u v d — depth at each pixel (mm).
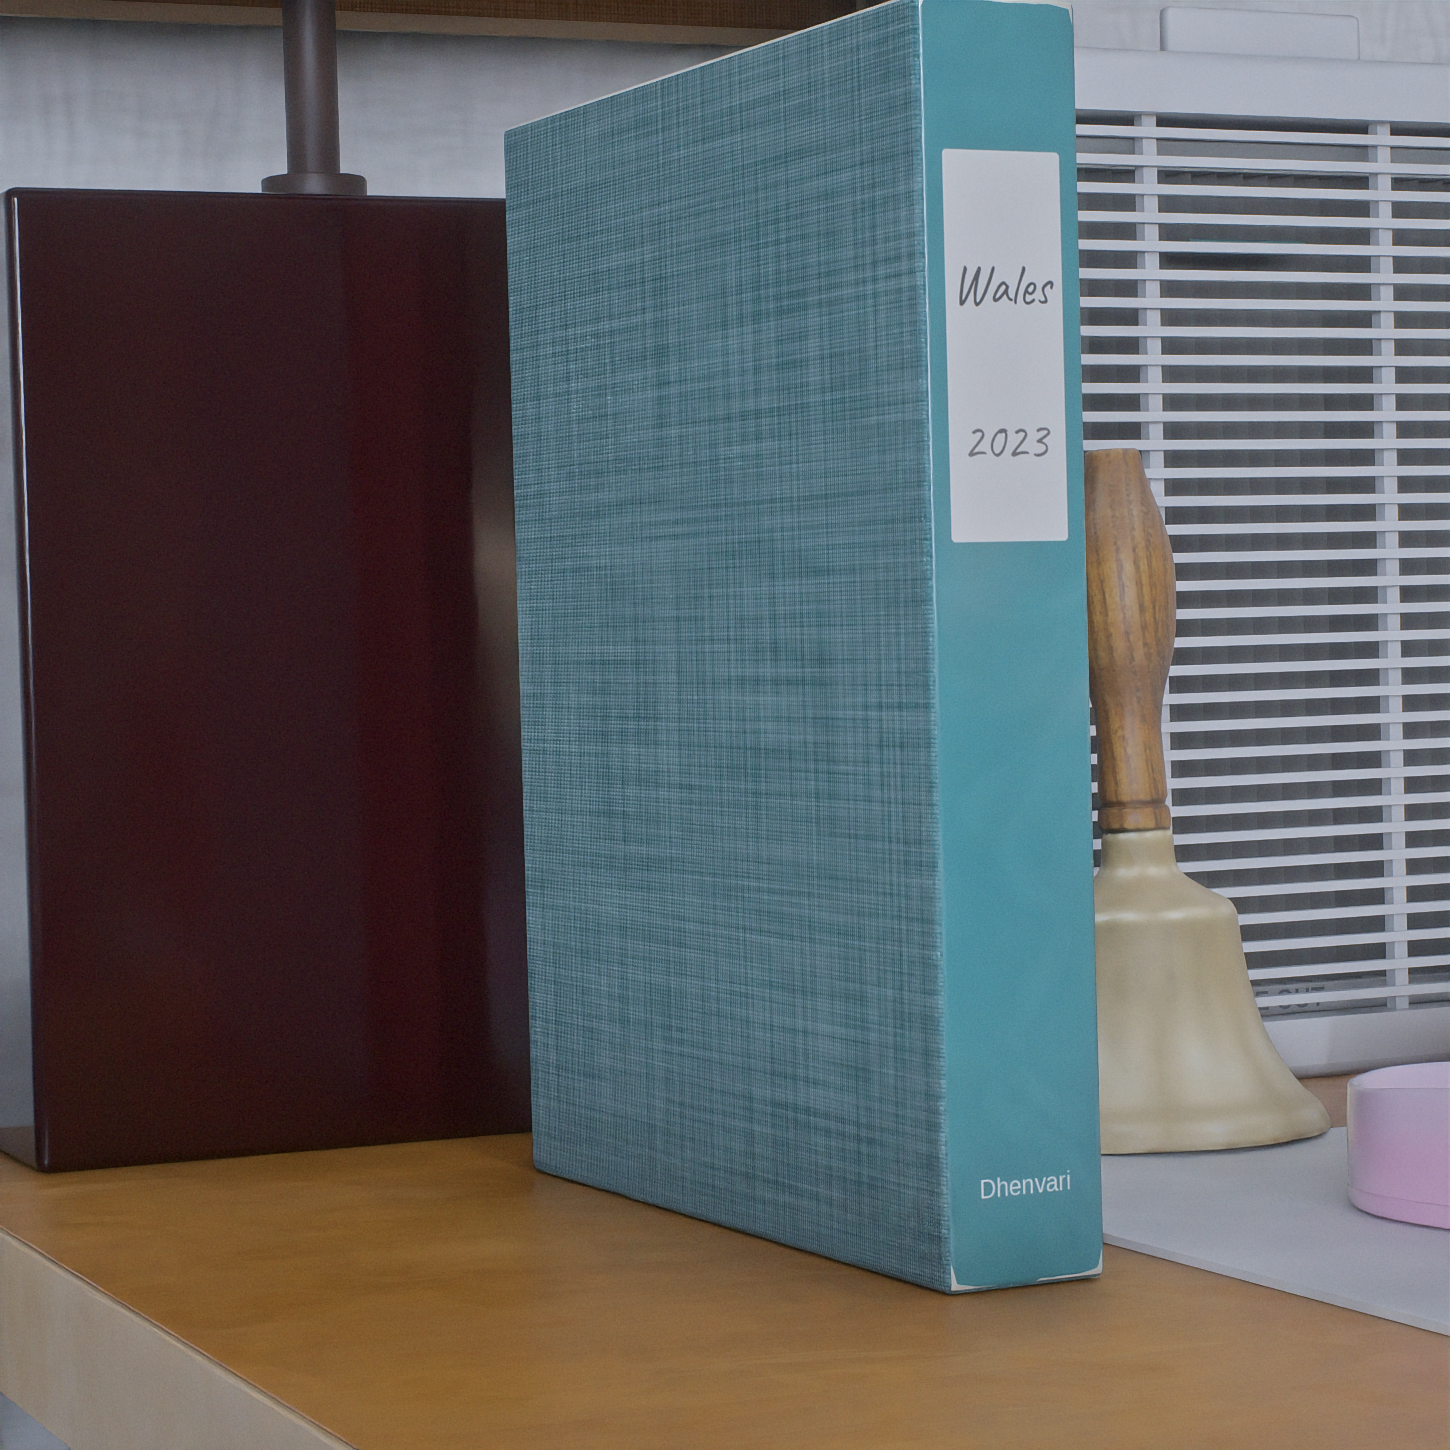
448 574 897
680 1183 774
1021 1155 681
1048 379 682
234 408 875
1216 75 953
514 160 832
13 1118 880
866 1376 608
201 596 873
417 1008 895
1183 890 856
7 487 863
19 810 864
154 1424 667
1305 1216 743
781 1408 585
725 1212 756
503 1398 598
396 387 891
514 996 905
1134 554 857
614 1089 802
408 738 893
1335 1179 789
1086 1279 690
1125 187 945
